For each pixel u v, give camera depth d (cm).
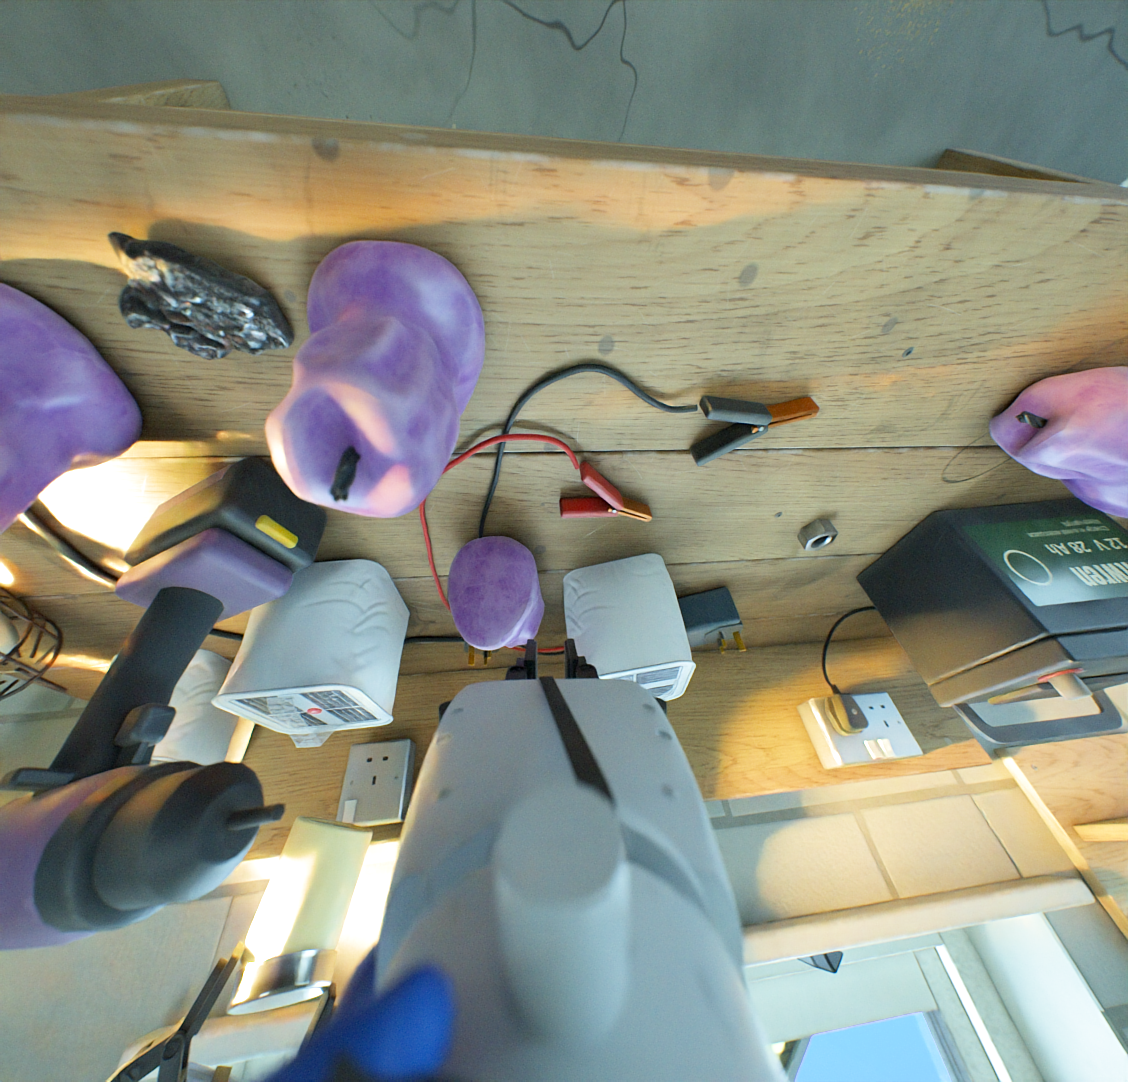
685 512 34.9
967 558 36.0
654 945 5.0
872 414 28.2
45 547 30.0
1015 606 32.7
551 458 28.3
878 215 18.5
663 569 39.1
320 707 32.7
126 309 16.9
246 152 14.8
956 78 78.3
